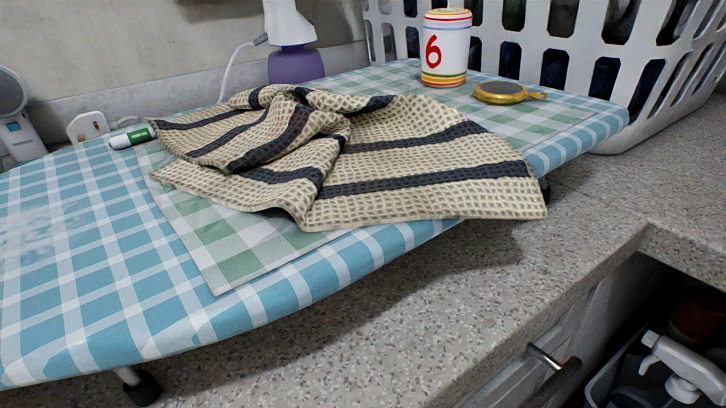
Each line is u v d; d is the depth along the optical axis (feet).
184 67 2.076
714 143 1.543
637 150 1.524
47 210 0.798
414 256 1.066
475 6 1.769
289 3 1.890
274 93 1.079
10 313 0.564
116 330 0.529
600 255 1.034
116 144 1.016
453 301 0.925
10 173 0.950
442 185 0.781
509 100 1.157
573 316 1.422
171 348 0.537
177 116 1.196
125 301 0.573
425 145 0.944
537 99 1.202
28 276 0.630
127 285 0.601
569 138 0.965
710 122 1.712
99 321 0.544
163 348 0.533
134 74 1.957
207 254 0.650
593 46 1.300
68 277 0.623
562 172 1.409
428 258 1.056
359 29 2.594
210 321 0.543
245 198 0.776
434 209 0.721
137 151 1.017
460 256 1.057
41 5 1.651
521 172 0.834
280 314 0.588
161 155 0.989
